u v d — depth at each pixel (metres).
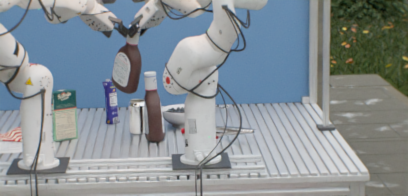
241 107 4.141
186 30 4.077
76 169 3.213
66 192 3.120
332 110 7.820
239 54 4.104
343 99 8.222
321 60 4.466
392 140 6.838
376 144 6.743
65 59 4.093
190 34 4.081
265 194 3.134
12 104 4.131
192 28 4.076
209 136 3.128
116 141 3.568
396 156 6.428
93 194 3.134
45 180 3.107
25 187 3.103
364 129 7.174
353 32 13.275
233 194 3.132
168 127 3.763
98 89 4.124
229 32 2.945
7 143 3.577
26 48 4.080
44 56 4.089
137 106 3.621
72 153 3.416
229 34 2.951
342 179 3.118
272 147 3.429
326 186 3.133
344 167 3.159
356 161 3.225
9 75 3.127
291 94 4.146
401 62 10.591
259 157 3.245
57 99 3.551
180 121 3.703
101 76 4.112
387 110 7.783
